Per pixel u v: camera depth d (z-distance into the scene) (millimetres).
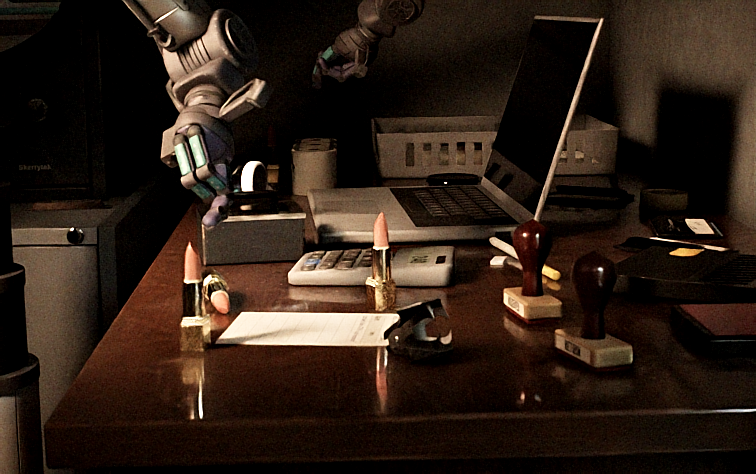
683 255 1224
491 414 827
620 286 1145
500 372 916
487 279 1219
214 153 1080
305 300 1144
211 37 1119
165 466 850
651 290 1132
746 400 845
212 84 1109
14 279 1423
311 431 824
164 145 1107
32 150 1921
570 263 1288
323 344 994
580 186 1712
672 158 1862
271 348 987
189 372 926
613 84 2240
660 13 1914
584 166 1917
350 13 2240
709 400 846
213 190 1073
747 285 1094
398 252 1262
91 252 1723
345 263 1212
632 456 860
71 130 1919
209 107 1083
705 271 1152
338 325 1052
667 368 920
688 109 1775
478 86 2268
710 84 1670
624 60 2153
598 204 1651
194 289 976
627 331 1023
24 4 1336
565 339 944
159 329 1049
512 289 1096
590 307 926
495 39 2256
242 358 960
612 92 2249
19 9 1332
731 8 1577
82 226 1723
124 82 2119
